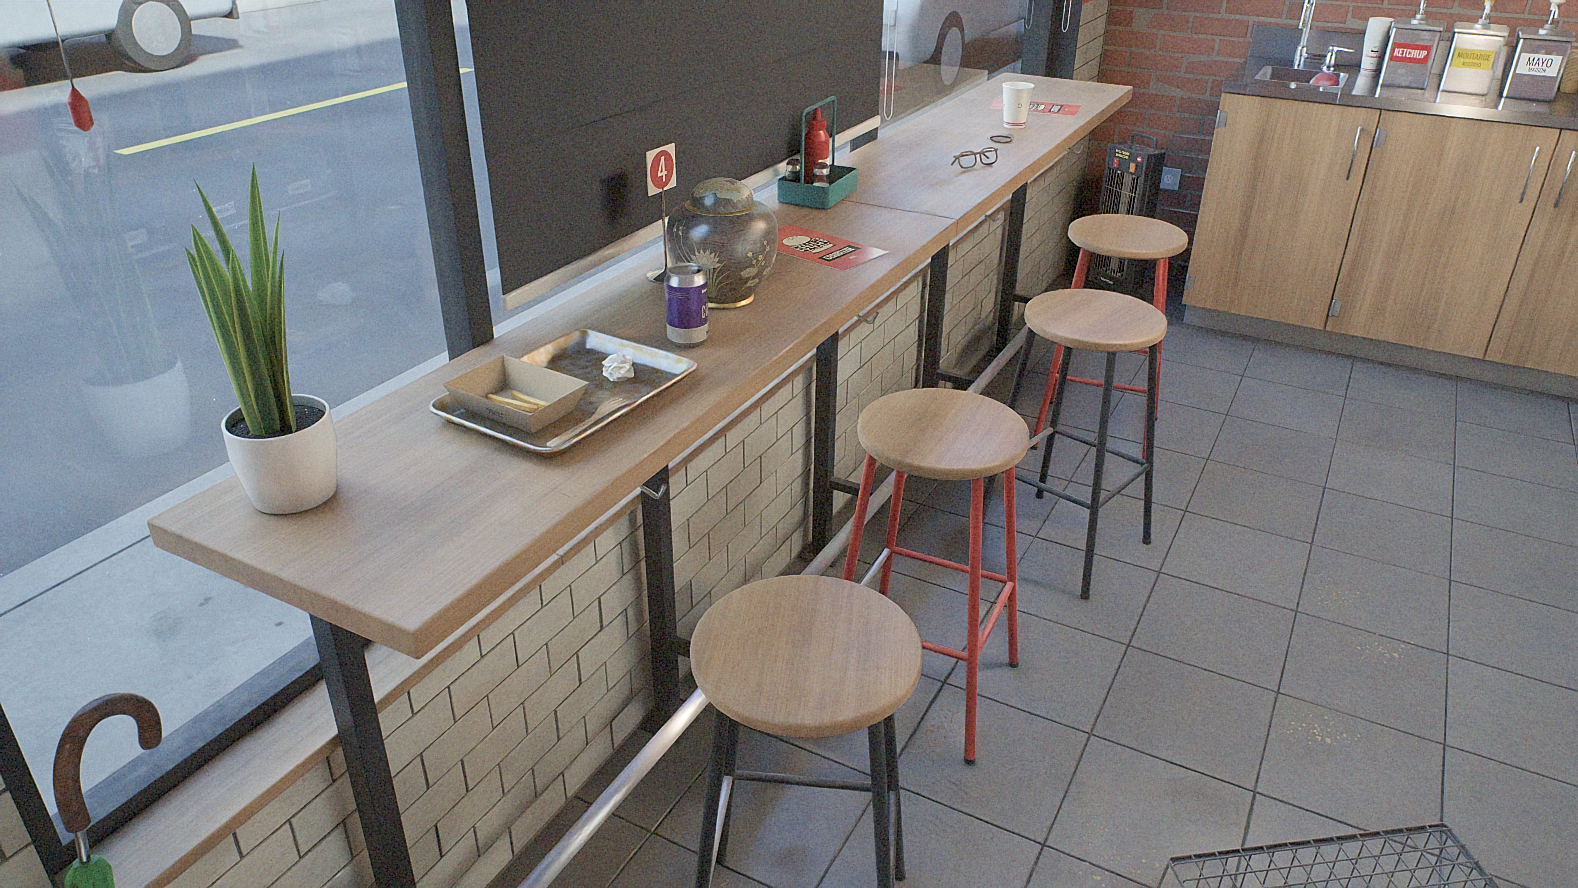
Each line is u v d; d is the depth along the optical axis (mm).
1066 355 2871
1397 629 2665
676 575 2333
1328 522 3071
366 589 1200
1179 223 4581
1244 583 2819
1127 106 4484
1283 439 3482
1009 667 2530
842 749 2301
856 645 1579
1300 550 2950
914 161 2728
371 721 1520
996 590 2783
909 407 2219
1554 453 3423
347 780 1601
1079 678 2500
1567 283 3556
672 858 2055
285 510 1320
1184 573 2854
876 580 2813
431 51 1534
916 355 3342
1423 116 3551
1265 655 2576
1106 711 2408
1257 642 2616
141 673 2480
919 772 2248
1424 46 3625
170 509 1333
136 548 2899
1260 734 2353
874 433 2120
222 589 2751
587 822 1806
